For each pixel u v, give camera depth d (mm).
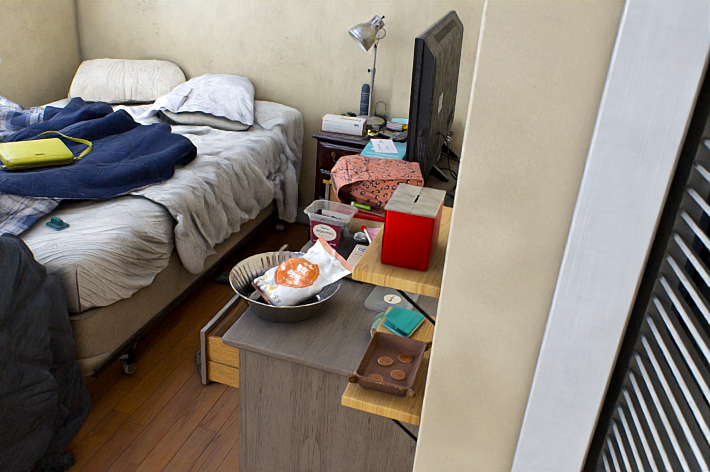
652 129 691
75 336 2182
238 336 1481
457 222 822
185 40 3755
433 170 2485
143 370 2615
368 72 3325
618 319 789
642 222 733
